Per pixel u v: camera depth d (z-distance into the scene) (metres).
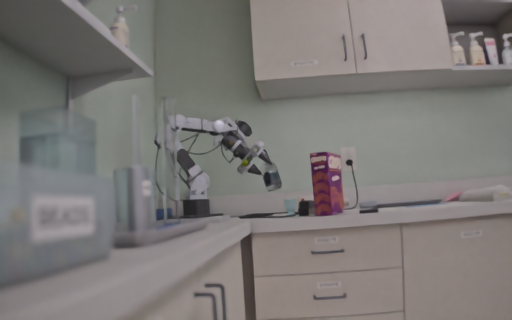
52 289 0.283
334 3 1.651
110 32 1.041
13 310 0.214
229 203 1.935
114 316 0.322
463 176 1.834
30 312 0.215
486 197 1.328
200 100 2.024
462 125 1.857
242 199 1.929
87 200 0.413
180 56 2.060
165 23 2.090
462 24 1.885
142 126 1.840
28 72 0.995
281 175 1.940
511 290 1.205
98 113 1.408
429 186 1.830
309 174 1.924
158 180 2.009
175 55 2.064
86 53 1.018
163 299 0.539
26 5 0.722
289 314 1.290
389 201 1.847
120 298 0.338
